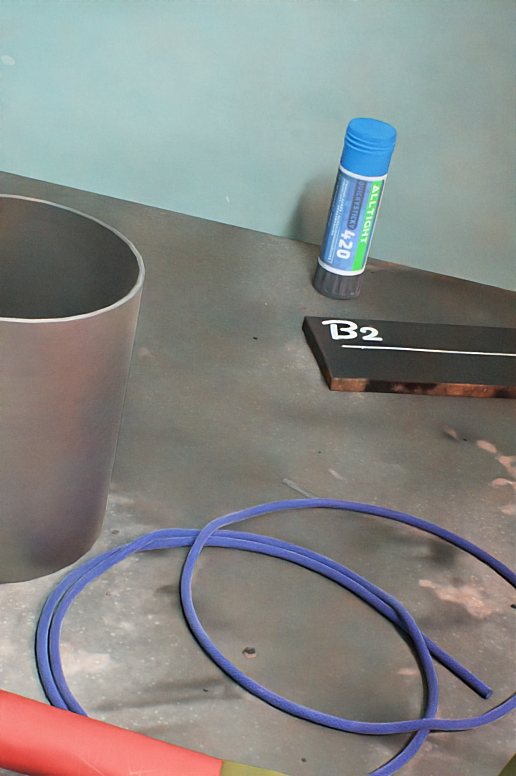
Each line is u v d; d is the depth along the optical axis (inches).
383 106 35.26
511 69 34.43
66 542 24.36
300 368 31.27
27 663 22.75
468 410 31.05
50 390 22.53
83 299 25.49
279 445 28.78
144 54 35.54
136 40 35.42
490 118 35.01
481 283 35.97
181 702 22.63
